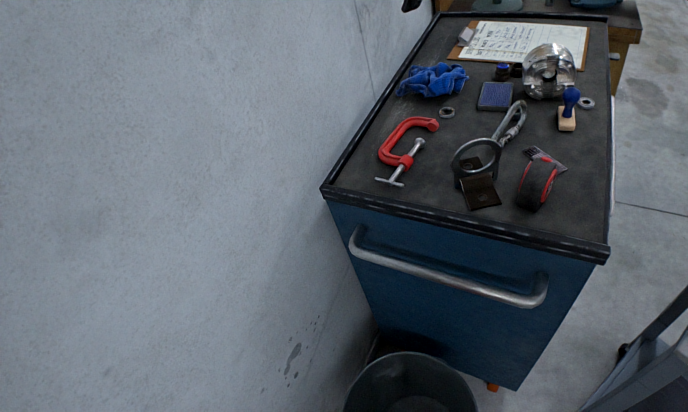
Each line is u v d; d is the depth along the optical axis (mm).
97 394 405
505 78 752
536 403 1121
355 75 802
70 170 339
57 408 360
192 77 443
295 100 635
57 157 325
